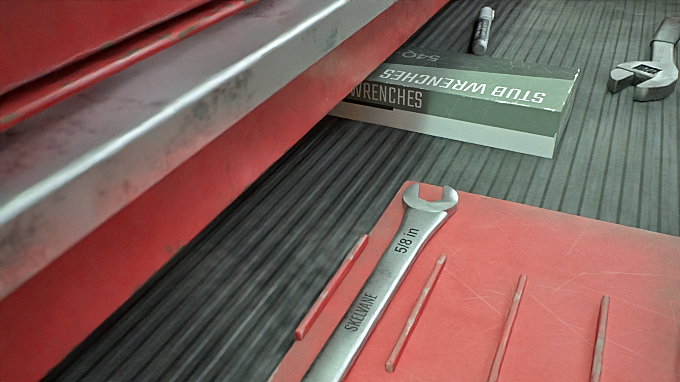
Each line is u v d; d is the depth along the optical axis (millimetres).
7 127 158
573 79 478
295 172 447
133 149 158
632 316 308
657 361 283
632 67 562
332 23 251
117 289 210
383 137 490
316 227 388
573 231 370
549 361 285
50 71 167
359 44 363
